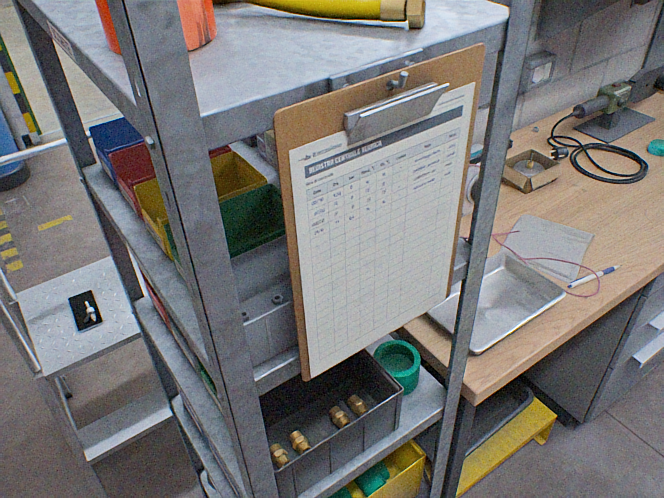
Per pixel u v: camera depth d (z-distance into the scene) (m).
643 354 1.628
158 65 0.363
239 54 0.494
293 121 0.429
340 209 0.510
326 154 0.465
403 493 1.150
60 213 2.969
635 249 1.232
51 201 3.062
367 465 0.903
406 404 0.970
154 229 0.769
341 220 0.519
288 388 0.915
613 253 1.225
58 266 2.629
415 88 0.485
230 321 0.531
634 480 1.720
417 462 1.100
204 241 0.462
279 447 0.891
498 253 1.187
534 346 1.033
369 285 0.601
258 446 0.676
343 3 0.537
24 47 5.035
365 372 0.963
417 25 0.523
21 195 3.122
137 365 2.149
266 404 0.902
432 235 0.621
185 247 0.459
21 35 5.302
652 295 1.408
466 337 0.859
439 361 1.021
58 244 2.760
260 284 0.702
